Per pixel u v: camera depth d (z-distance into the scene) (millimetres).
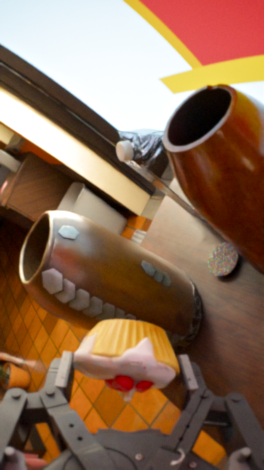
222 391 357
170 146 246
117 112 486
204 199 248
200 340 429
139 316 360
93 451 93
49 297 310
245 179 216
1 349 2204
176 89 328
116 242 383
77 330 1903
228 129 203
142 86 362
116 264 351
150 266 398
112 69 354
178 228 578
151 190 1894
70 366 162
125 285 348
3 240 4504
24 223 2548
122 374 152
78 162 1626
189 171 238
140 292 362
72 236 327
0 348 2206
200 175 232
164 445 99
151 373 145
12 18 303
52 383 148
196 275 494
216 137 207
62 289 304
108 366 145
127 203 1862
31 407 127
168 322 392
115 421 1305
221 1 160
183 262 530
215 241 494
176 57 267
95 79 404
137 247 424
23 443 114
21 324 2633
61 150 1555
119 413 1315
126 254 378
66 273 307
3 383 2024
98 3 227
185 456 90
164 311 385
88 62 362
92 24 269
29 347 2318
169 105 376
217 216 257
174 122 272
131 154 423
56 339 2049
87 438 102
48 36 328
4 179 2071
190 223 559
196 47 235
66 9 254
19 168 1794
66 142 1558
